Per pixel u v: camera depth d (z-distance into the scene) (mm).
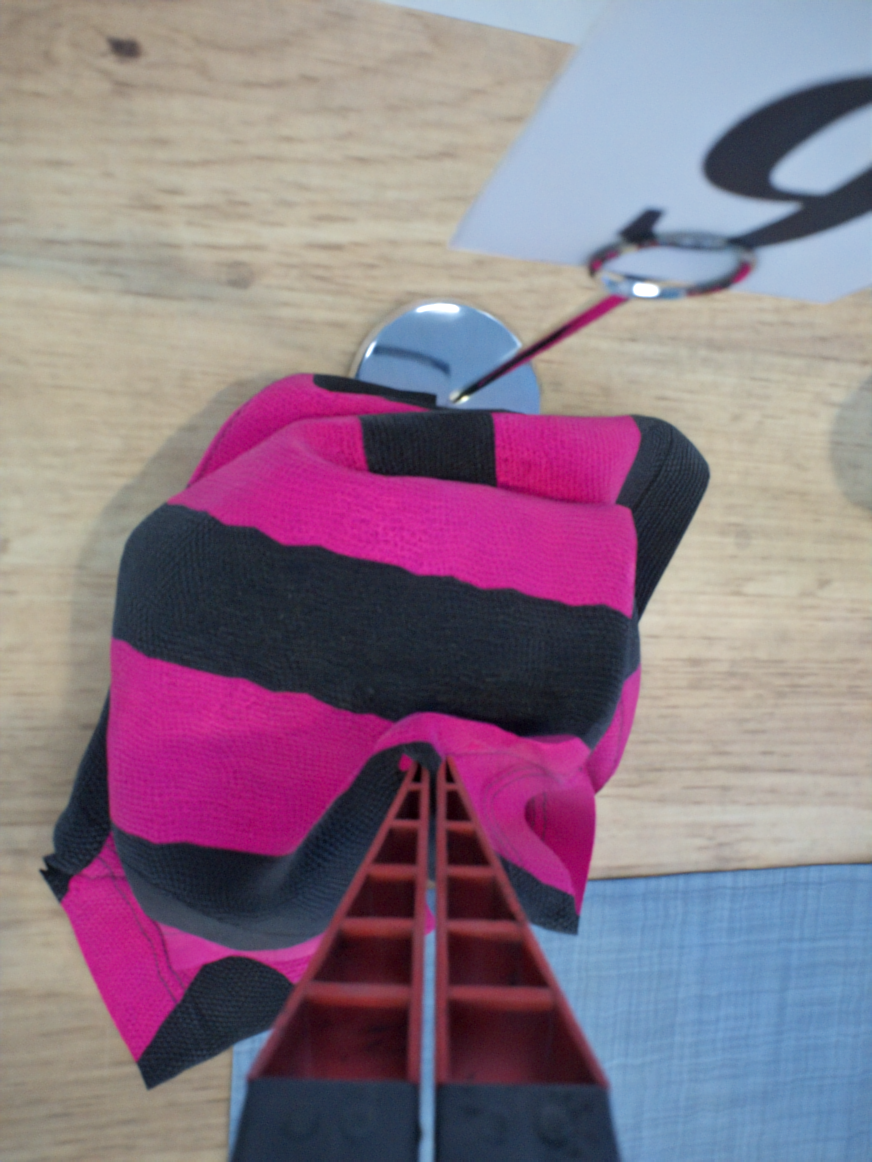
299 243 246
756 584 295
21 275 228
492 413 232
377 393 244
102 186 231
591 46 68
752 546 294
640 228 106
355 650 202
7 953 243
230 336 243
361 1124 102
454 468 232
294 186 244
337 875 199
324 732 210
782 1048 315
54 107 226
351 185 248
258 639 204
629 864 293
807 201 95
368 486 196
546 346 169
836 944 316
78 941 245
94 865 236
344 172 247
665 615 287
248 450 230
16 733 238
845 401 298
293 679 206
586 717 199
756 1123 315
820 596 303
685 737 294
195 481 233
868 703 312
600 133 82
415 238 254
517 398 259
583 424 241
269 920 204
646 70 71
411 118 251
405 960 140
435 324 251
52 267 230
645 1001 298
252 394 246
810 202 95
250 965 258
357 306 252
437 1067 110
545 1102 106
